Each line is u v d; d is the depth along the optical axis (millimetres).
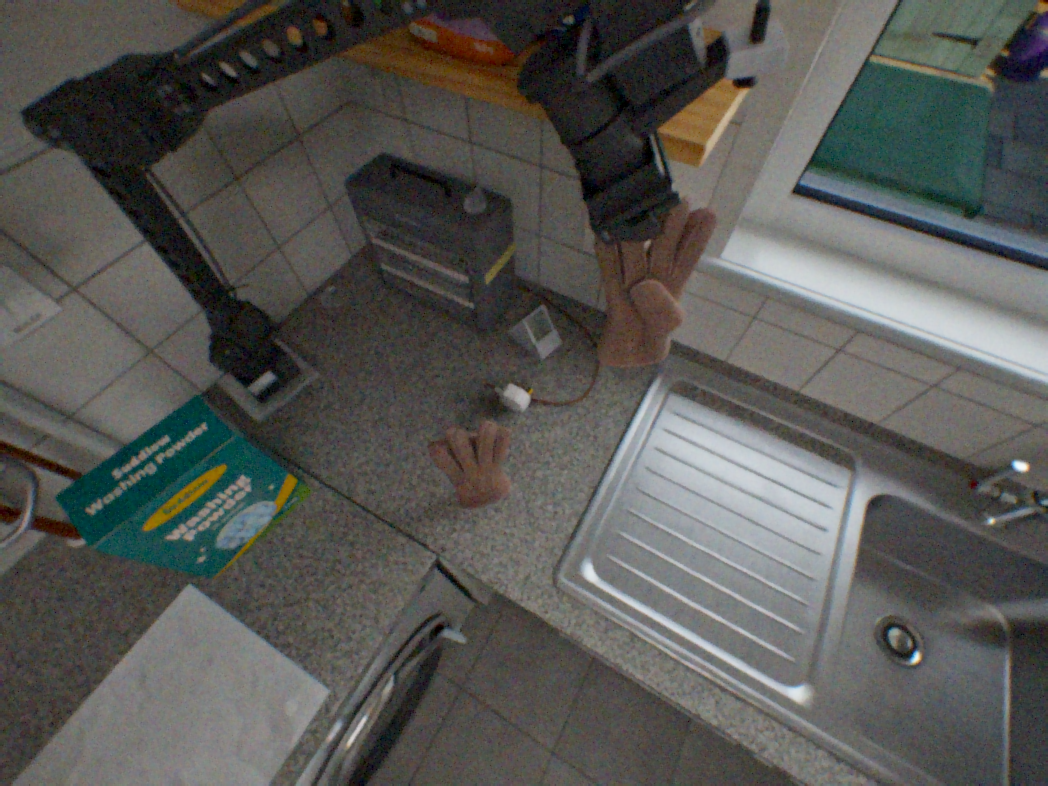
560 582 707
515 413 866
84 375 696
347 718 806
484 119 773
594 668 1429
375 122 906
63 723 618
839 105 637
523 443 834
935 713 781
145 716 621
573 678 1415
